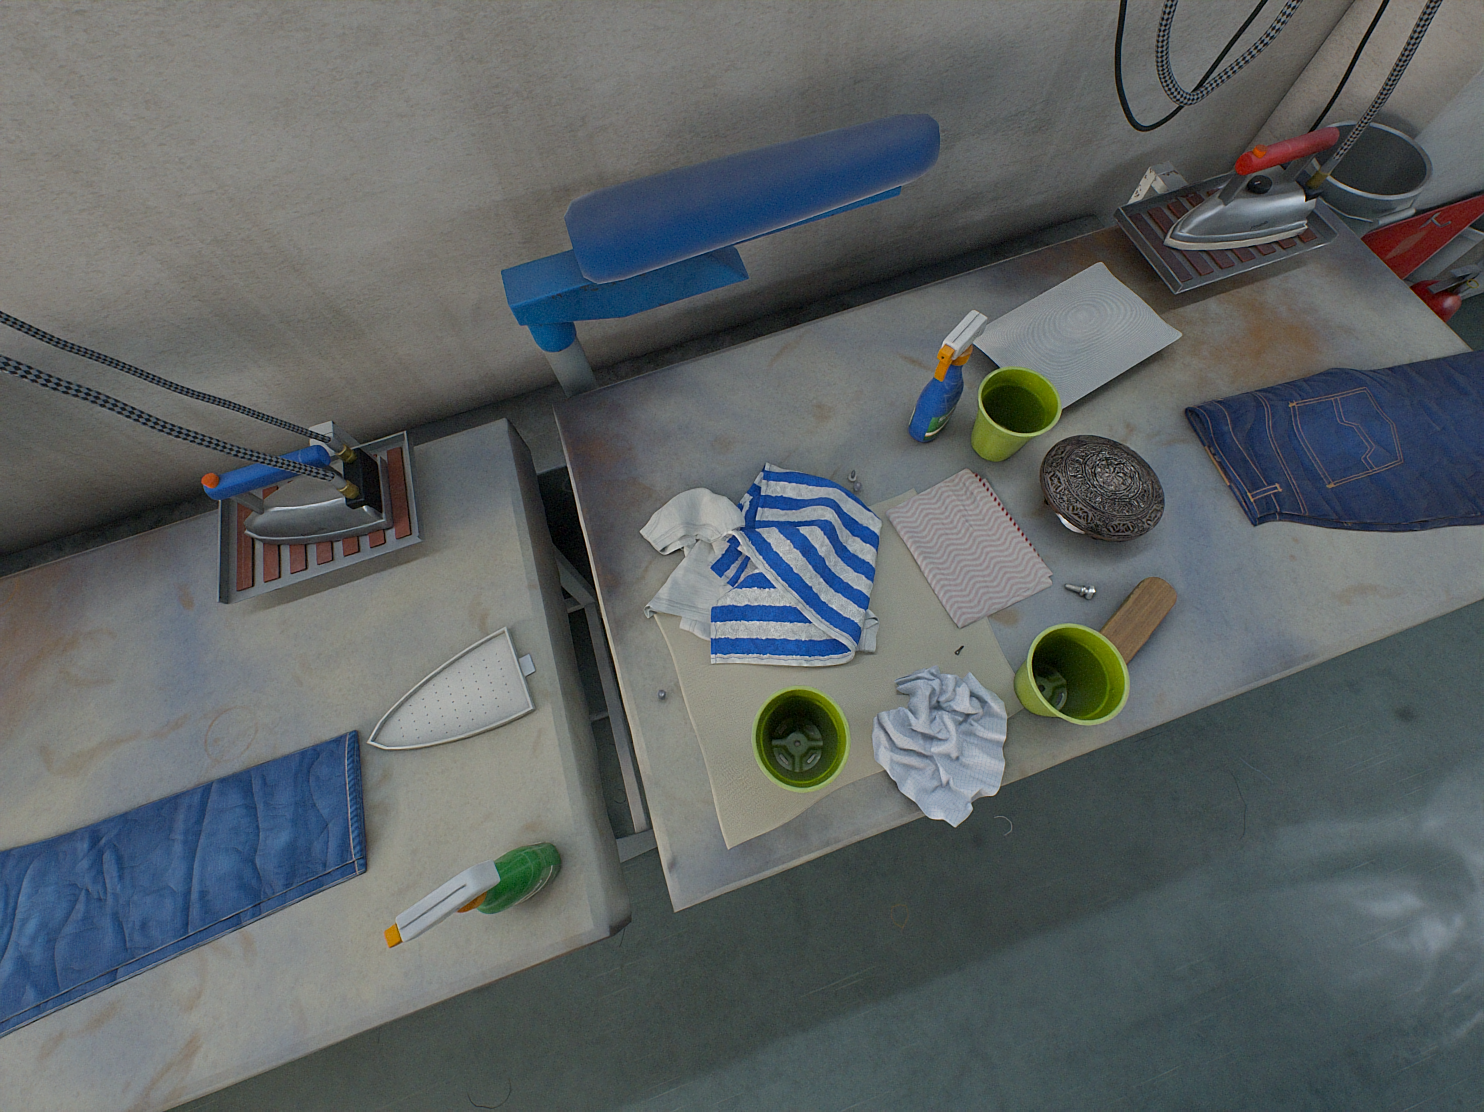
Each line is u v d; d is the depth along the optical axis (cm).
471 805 79.3
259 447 130.0
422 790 80.3
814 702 73.6
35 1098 69.9
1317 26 124.9
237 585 87.1
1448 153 128.0
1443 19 111.0
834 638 83.5
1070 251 109.0
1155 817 149.4
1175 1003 135.3
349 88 81.2
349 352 116.8
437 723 83.2
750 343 105.4
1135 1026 134.1
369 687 86.0
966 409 97.7
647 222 82.7
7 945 75.1
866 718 80.5
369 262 102.7
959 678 80.2
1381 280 102.7
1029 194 139.6
